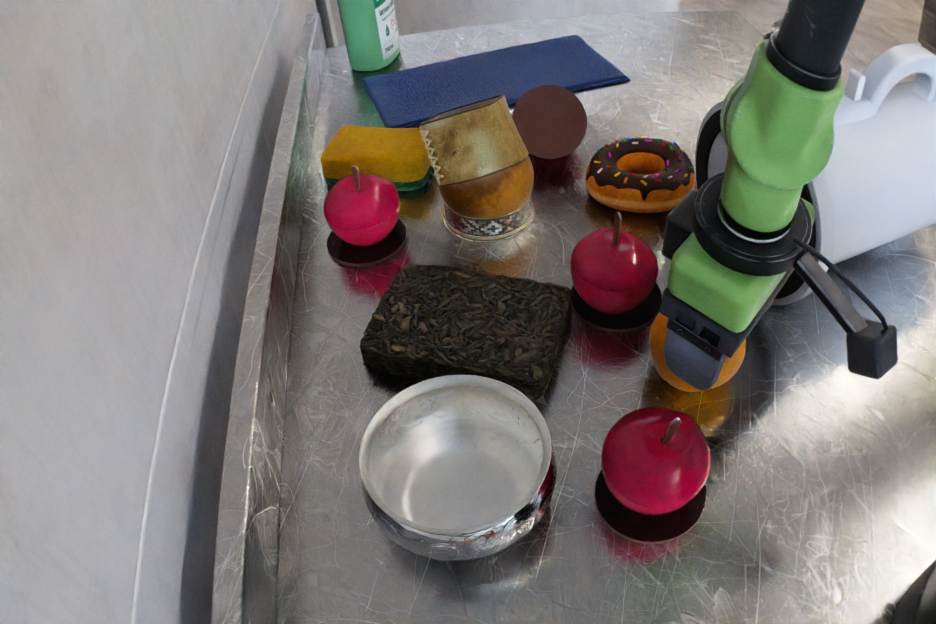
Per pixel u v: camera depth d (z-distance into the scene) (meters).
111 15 0.400
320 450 0.496
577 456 0.472
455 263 0.623
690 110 0.776
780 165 0.308
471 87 0.844
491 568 0.420
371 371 0.544
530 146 0.692
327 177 0.716
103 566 0.316
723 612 0.377
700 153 0.562
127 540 0.351
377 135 0.724
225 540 0.381
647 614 0.385
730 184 0.345
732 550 0.406
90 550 0.307
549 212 0.661
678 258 0.374
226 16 0.690
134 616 0.335
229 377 0.592
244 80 0.752
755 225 0.348
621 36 0.935
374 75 0.907
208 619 0.437
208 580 0.456
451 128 0.594
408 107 0.821
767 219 0.343
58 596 0.264
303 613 0.406
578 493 0.452
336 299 0.605
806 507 0.418
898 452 0.433
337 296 0.608
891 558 0.377
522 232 0.644
